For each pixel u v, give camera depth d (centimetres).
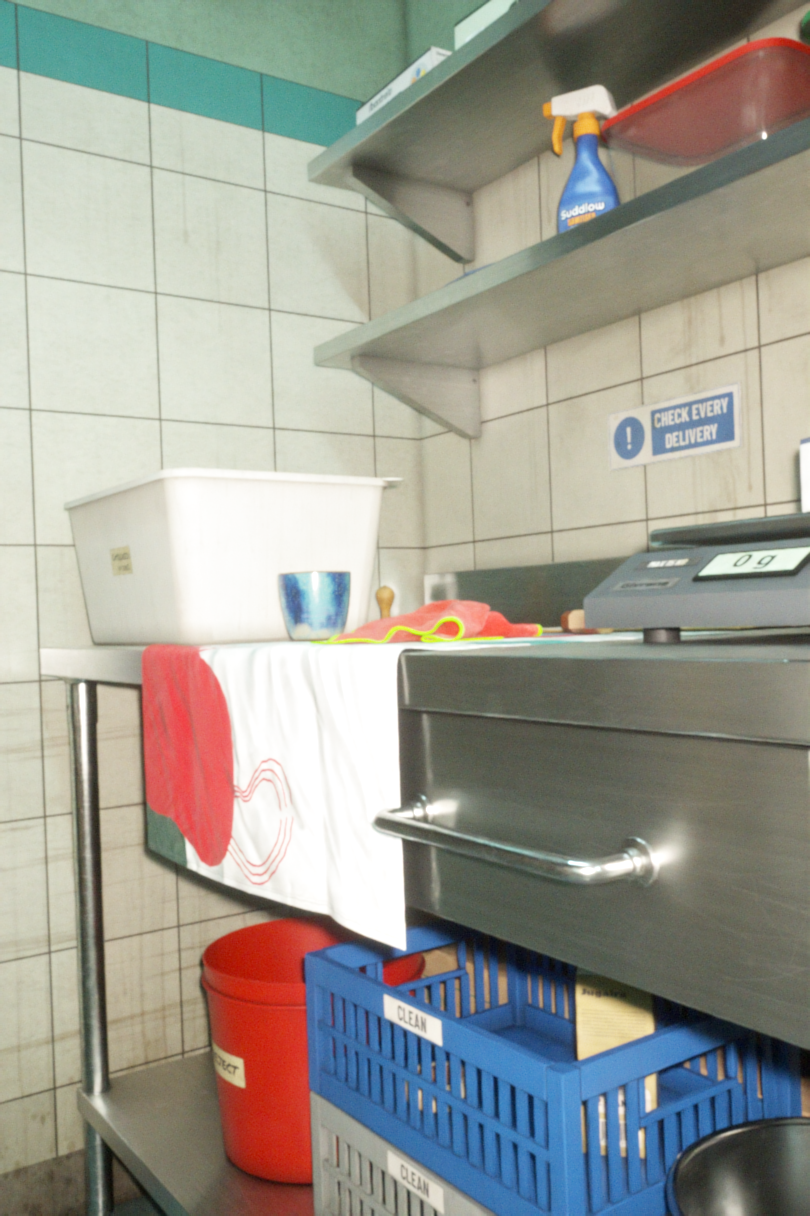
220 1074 129.8
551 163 165.6
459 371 179.5
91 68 163.7
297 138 183.7
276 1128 124.3
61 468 159.8
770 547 72.0
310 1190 123.0
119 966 163.1
